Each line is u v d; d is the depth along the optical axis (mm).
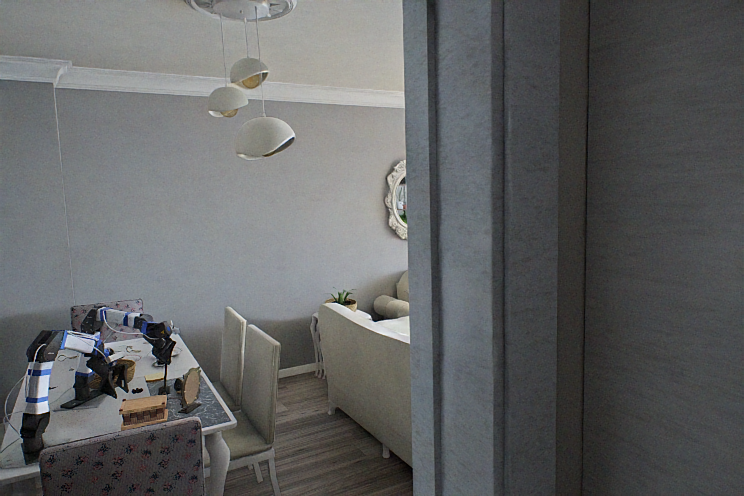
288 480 3114
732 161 514
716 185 529
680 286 569
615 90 619
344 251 5076
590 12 641
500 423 627
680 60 550
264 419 2684
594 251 663
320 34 3161
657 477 611
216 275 4490
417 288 742
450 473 707
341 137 4961
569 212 657
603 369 665
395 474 3145
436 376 708
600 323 663
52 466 1586
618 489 659
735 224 516
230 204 4499
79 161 3920
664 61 565
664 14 561
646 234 599
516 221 595
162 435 1724
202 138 4341
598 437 680
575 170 656
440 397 713
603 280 654
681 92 552
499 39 578
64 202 3768
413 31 701
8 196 3576
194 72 4040
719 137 523
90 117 3932
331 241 4999
